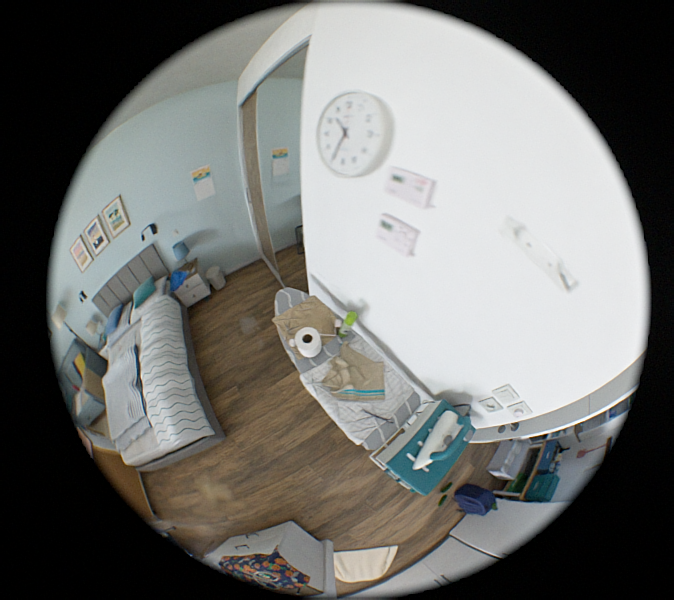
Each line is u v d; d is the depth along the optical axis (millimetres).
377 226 518
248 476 786
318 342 705
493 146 158
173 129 465
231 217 1770
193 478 536
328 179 563
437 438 403
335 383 676
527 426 343
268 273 2322
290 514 600
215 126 806
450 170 262
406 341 685
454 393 572
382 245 544
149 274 1191
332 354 777
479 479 754
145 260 1066
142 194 659
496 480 666
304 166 621
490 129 137
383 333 795
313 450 1078
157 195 834
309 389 667
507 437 414
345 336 830
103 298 594
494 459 850
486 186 223
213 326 1688
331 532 500
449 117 178
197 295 1706
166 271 1396
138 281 1078
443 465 365
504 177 182
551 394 205
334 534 483
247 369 1461
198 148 866
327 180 570
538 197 144
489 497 390
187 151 793
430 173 301
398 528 518
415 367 716
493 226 256
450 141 218
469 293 378
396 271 553
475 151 194
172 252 1382
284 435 1129
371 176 426
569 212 98
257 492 694
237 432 1046
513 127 97
